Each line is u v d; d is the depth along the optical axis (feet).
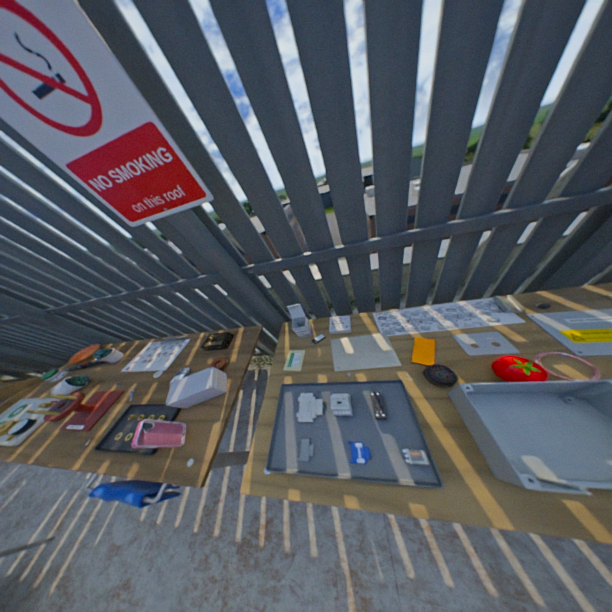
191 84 1.182
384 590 2.067
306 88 1.179
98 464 1.775
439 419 1.366
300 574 2.293
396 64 1.090
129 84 1.025
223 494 3.120
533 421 1.221
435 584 2.018
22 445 2.214
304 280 2.604
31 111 1.128
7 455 2.152
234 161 1.505
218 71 1.136
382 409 1.437
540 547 2.031
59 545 3.146
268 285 6.094
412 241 1.946
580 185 1.549
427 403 1.468
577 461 1.043
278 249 2.192
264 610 2.161
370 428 1.424
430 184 1.585
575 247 2.021
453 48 1.039
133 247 2.249
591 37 0.997
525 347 1.614
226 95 1.215
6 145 1.482
